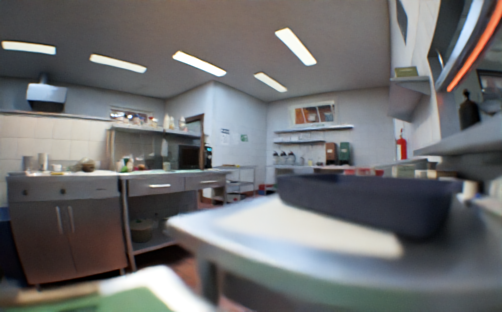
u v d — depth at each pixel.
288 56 3.275
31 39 1.303
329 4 1.802
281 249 0.226
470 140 0.234
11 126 0.810
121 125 1.577
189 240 0.289
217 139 4.522
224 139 4.706
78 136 1.437
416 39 0.953
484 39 0.240
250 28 2.460
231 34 2.608
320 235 0.266
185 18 2.127
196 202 2.591
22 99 2.228
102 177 1.142
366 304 0.132
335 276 0.156
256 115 5.798
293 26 2.365
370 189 0.259
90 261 0.991
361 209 0.278
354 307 0.138
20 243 0.558
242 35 2.642
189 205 2.595
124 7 1.632
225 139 4.734
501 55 1.399
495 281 0.051
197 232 0.280
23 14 0.757
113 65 3.072
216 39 2.728
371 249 0.199
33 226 0.675
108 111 4.264
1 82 1.579
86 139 1.511
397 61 2.071
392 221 0.228
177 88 4.825
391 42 2.163
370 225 0.264
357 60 3.110
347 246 0.218
